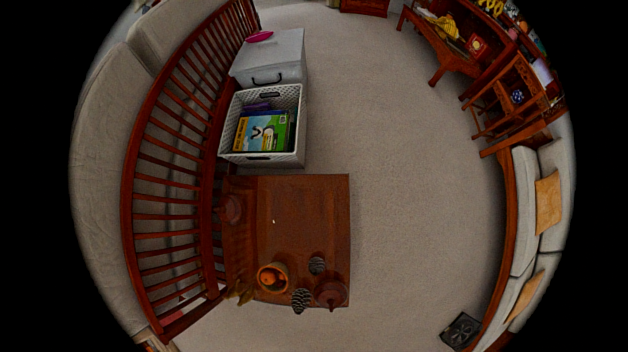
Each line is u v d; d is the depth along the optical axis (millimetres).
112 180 121
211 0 276
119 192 146
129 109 159
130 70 108
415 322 576
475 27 631
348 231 580
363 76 980
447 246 700
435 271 668
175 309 198
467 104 840
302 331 605
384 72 993
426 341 492
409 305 623
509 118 435
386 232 747
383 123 888
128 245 131
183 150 446
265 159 650
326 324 620
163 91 274
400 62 1030
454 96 956
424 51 1099
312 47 1076
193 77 435
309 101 933
